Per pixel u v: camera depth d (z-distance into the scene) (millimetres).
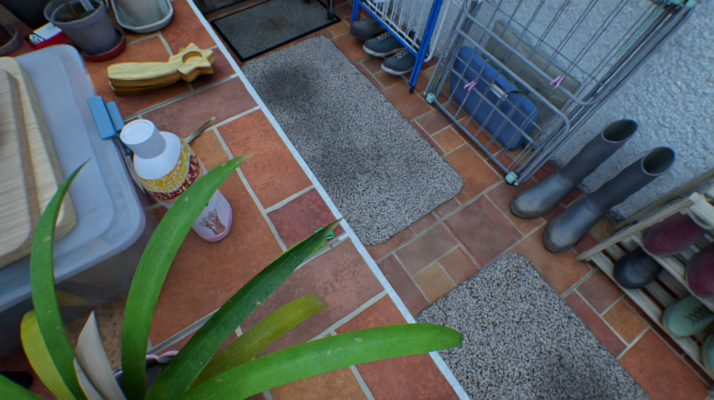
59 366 264
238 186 589
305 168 613
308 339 473
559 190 1194
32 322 330
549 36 1144
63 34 738
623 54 913
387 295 505
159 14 786
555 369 1015
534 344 1047
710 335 1000
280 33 1734
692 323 978
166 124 652
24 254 332
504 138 1389
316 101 1514
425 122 1480
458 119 1495
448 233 1228
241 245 537
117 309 486
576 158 1104
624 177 991
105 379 275
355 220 1235
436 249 1197
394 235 1218
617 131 1074
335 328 482
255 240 542
